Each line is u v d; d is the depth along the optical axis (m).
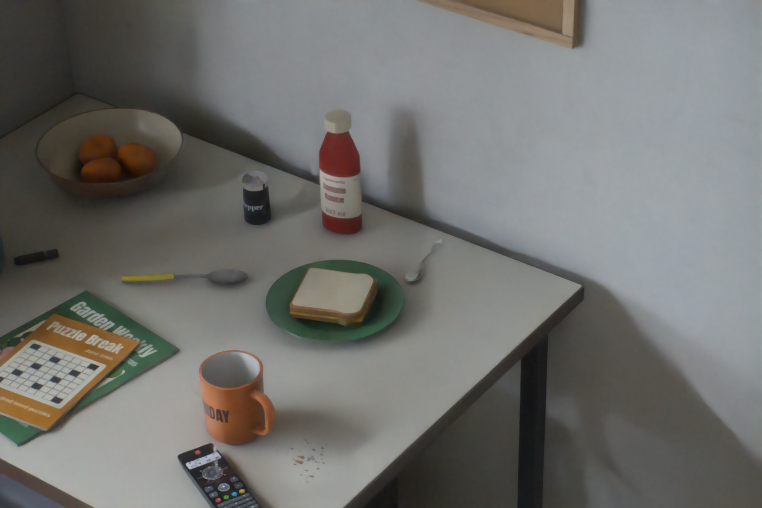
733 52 2.390
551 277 2.714
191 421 2.459
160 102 3.116
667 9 2.419
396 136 2.824
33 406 2.478
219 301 2.679
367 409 2.473
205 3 2.936
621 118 2.550
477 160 2.748
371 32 2.752
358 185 2.771
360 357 2.566
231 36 2.936
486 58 2.643
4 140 3.057
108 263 2.762
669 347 2.698
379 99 2.808
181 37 3.008
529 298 2.672
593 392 2.834
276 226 2.835
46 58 3.153
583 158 2.624
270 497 2.335
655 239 2.617
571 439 2.912
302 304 2.610
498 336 2.600
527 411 2.799
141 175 2.921
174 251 2.785
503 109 2.670
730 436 2.710
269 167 2.975
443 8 2.622
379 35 2.745
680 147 2.513
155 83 3.101
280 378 2.531
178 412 2.475
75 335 2.605
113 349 2.577
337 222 2.802
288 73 2.899
